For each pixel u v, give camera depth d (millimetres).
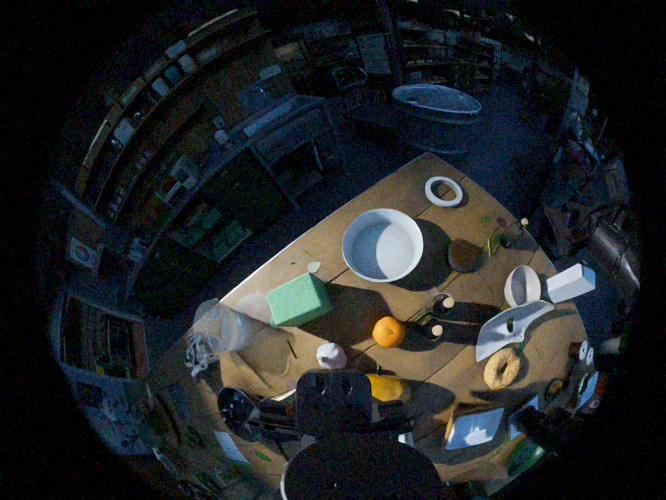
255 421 109
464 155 906
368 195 466
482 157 1416
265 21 1090
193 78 596
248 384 338
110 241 704
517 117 1542
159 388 389
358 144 1975
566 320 153
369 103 1935
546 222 912
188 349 408
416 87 876
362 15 1464
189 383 372
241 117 1201
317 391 84
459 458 124
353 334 337
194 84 665
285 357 350
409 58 1286
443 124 716
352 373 91
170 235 1119
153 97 471
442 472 114
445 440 153
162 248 1084
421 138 893
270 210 1610
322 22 1527
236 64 741
